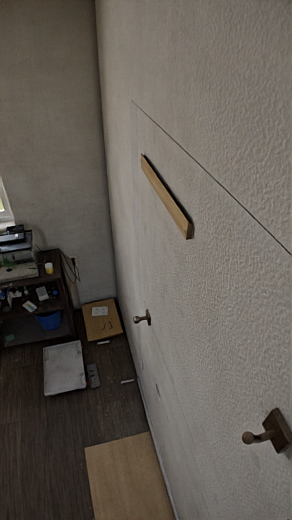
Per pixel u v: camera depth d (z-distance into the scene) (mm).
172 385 1110
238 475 607
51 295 2336
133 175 1159
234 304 515
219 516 781
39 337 2428
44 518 1538
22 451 1832
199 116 523
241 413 553
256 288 438
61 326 2519
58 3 1362
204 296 646
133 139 1054
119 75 1117
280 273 376
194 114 541
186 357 863
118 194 1658
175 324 922
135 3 757
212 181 519
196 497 1024
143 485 1705
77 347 2378
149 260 1142
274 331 409
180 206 700
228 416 618
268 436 414
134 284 1631
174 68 590
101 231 2319
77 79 1624
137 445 1892
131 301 1879
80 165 1949
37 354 2415
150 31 685
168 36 586
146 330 1490
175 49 566
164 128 717
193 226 641
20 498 1613
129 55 919
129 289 1878
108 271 2601
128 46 911
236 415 577
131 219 1382
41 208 2063
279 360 406
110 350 2458
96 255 2454
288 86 300
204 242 597
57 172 1936
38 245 2243
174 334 955
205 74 471
